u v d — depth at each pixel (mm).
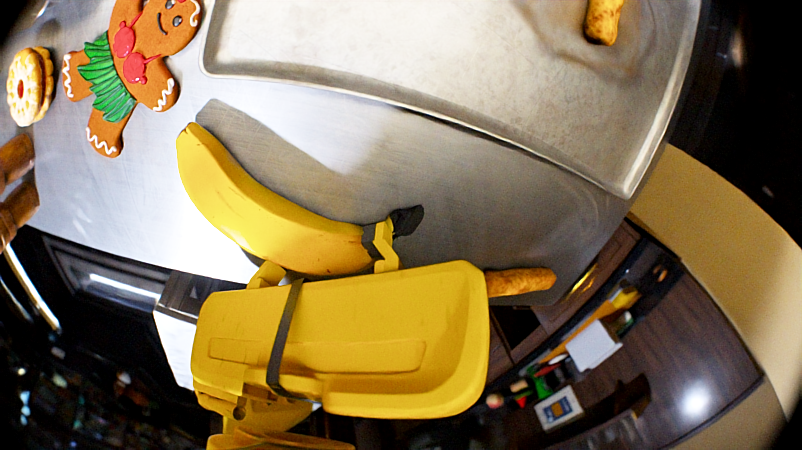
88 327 946
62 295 1158
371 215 202
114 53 71
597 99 162
